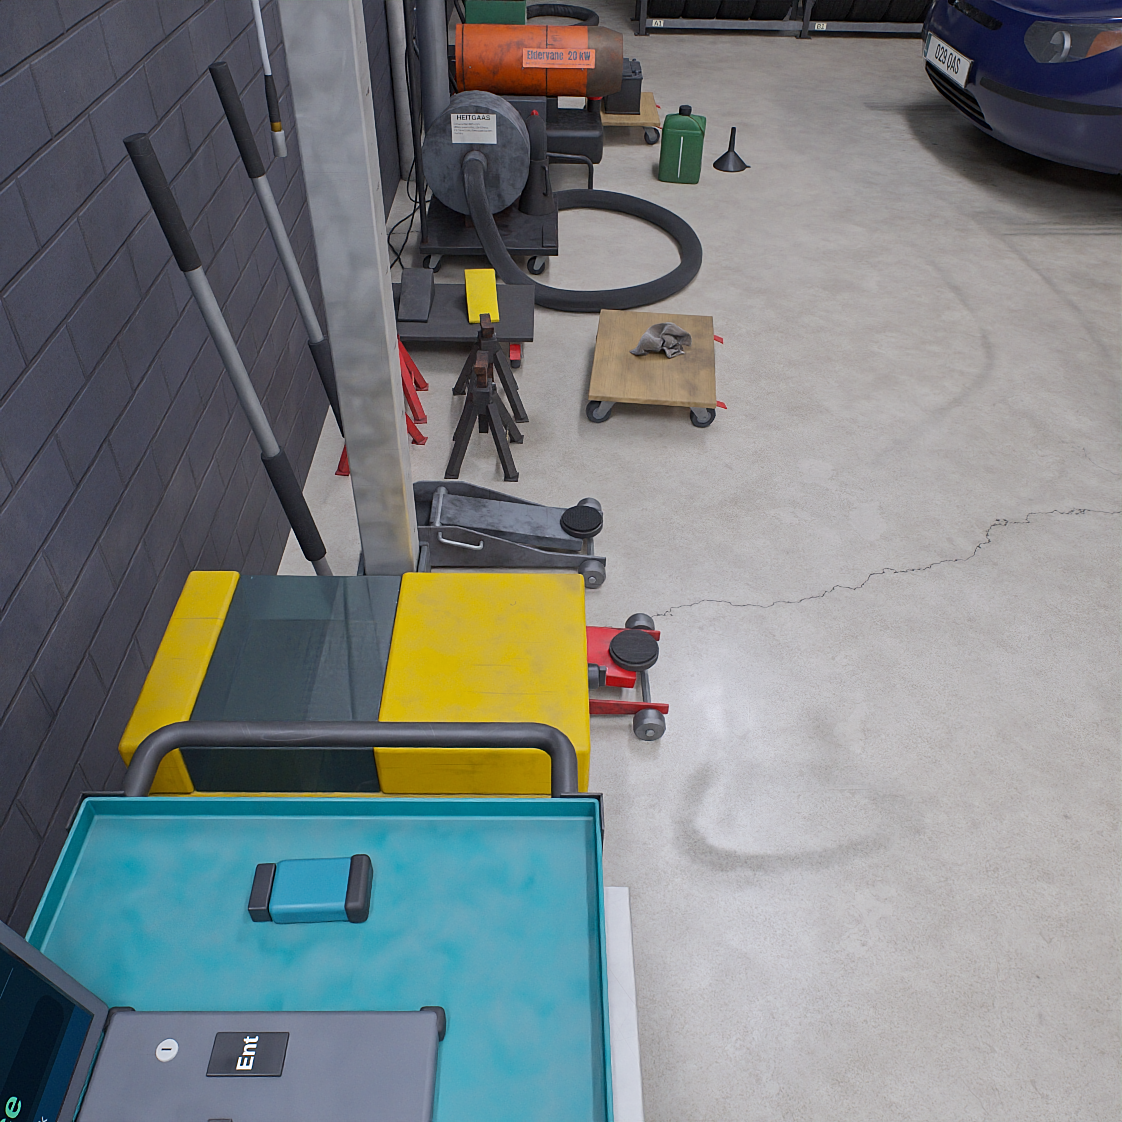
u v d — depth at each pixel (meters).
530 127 3.718
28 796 1.279
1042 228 4.196
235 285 2.115
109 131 1.500
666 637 2.322
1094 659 2.295
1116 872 1.875
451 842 0.849
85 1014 0.677
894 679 2.235
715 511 2.686
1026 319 3.567
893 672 2.252
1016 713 2.167
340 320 1.101
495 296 3.248
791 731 2.117
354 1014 0.713
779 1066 1.596
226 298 2.056
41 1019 0.637
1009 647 2.319
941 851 1.902
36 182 1.287
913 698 2.194
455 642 1.235
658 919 1.784
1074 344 3.434
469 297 3.239
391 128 4.217
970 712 2.166
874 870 1.868
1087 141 4.058
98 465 1.472
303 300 2.057
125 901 0.802
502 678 1.191
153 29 1.664
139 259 1.614
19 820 1.257
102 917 0.791
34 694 1.292
